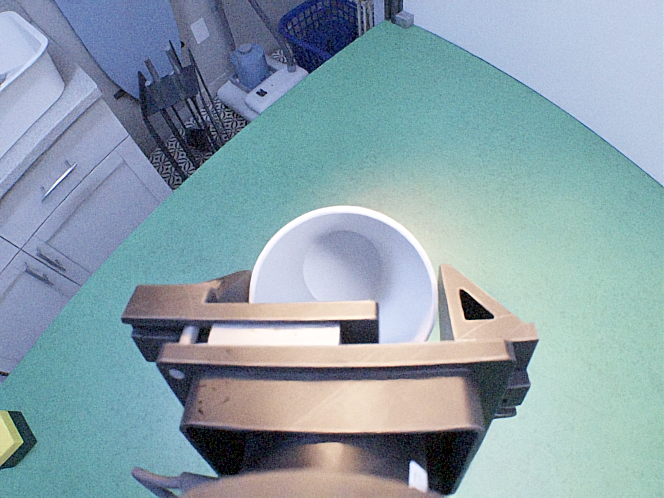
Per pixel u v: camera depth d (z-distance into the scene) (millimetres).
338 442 101
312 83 764
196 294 138
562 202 626
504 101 713
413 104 724
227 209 674
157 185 1277
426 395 106
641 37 471
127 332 608
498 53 715
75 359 596
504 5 614
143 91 1229
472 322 150
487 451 498
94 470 523
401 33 804
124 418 555
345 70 771
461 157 672
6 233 889
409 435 111
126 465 526
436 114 711
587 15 509
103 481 516
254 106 1704
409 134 698
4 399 575
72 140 912
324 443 101
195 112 1963
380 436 105
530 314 564
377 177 671
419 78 748
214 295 143
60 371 590
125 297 631
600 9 486
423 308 187
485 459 494
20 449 516
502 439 502
